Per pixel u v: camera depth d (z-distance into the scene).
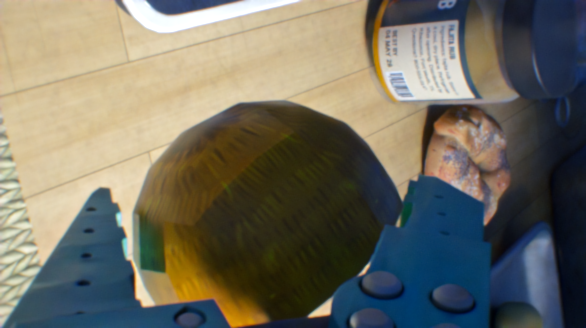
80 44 0.335
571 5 0.473
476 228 0.160
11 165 0.307
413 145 0.542
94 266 0.136
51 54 0.324
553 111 0.730
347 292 0.114
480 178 0.571
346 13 0.480
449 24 0.458
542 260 0.674
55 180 0.327
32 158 0.319
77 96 0.334
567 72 0.470
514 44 0.437
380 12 0.491
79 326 0.107
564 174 0.714
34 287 0.128
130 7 0.330
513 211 0.667
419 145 0.548
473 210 0.169
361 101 0.494
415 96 0.493
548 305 0.685
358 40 0.490
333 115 0.472
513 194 0.666
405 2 0.485
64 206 0.330
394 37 0.480
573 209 0.710
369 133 0.501
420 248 0.127
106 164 0.346
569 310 0.743
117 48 0.350
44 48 0.322
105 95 0.345
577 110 0.776
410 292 0.115
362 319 0.106
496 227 0.643
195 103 0.386
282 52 0.435
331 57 0.470
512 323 0.622
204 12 0.360
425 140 0.554
